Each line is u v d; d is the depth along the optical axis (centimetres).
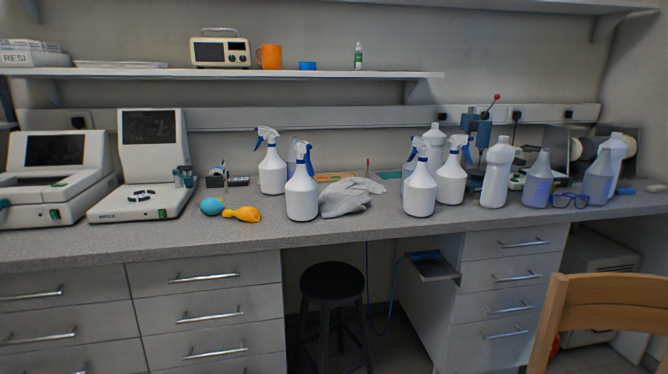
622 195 128.9
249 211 100.9
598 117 173.1
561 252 123.2
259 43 132.5
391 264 180.8
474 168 151.2
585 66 165.8
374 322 183.1
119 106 129.7
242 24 129.2
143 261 87.6
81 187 102.9
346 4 134.4
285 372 114.8
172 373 105.5
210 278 92.7
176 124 119.3
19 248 86.1
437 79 152.3
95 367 99.2
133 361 101.2
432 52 147.8
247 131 142.6
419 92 152.6
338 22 136.0
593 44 162.7
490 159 109.6
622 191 128.8
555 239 120.5
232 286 99.8
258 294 102.6
